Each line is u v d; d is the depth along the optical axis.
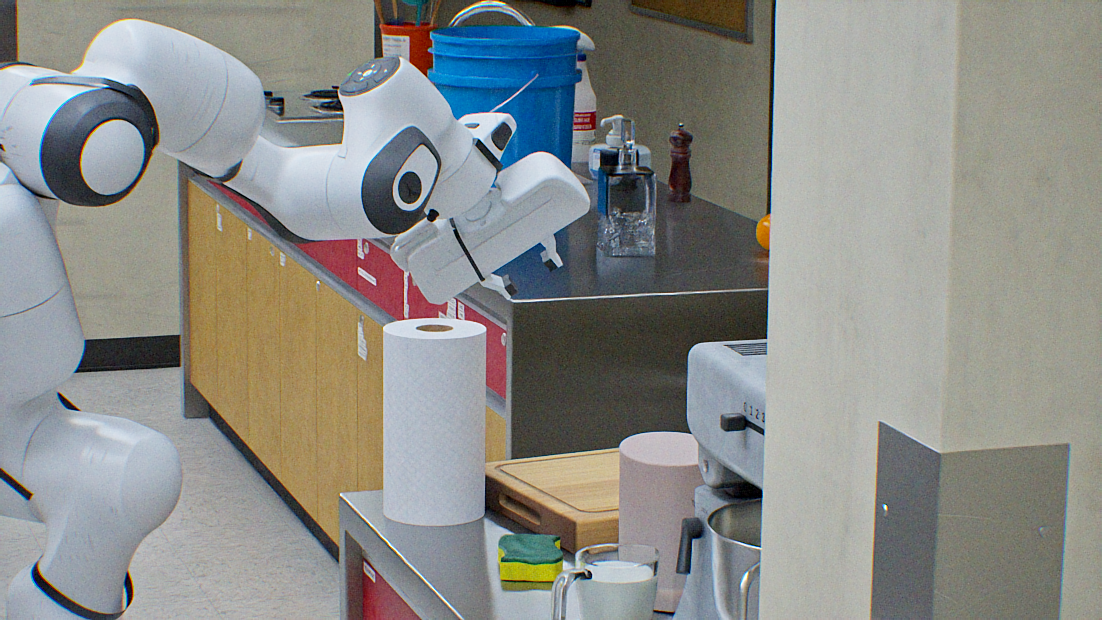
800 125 1.989
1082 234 1.797
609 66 10.430
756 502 2.714
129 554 2.572
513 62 5.407
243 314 7.006
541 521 3.284
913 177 1.815
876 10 1.854
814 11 1.953
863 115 1.884
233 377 7.172
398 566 3.213
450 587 3.084
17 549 6.461
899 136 1.831
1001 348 1.796
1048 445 1.820
